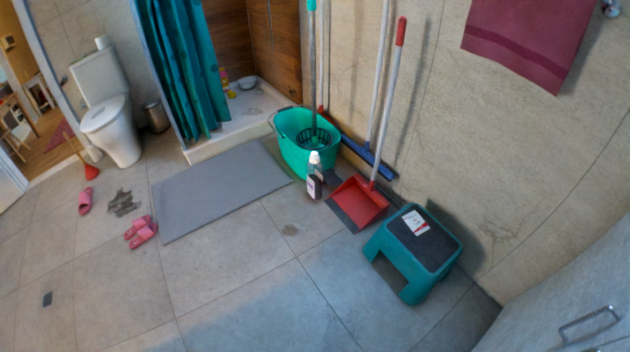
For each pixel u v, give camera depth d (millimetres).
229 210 1218
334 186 1252
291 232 1133
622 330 121
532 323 401
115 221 1187
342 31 1012
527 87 467
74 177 1488
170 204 1262
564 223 474
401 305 862
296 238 1109
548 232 533
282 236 1121
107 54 1261
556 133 436
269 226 1160
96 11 1113
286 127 1503
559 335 244
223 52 1926
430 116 824
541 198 535
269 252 1062
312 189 1199
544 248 556
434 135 844
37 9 792
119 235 1120
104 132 1193
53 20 928
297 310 876
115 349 705
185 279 965
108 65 1312
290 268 1005
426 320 806
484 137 658
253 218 1196
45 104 2717
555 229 508
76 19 1047
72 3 954
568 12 240
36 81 2375
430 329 778
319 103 1373
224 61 1986
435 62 700
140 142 1686
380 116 1068
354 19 912
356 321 834
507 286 734
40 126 2411
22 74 2228
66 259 984
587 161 370
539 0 281
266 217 1198
